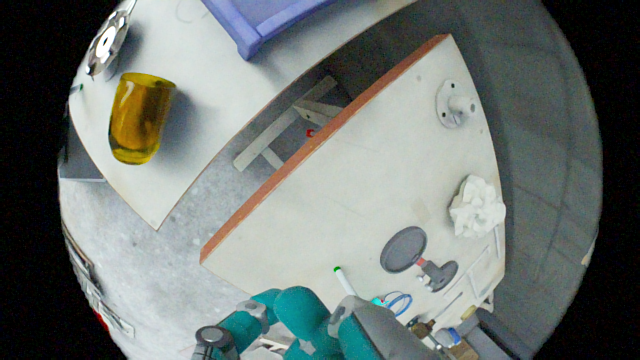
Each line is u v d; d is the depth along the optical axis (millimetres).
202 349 60
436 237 468
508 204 588
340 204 349
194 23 196
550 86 213
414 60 319
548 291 521
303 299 87
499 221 378
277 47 246
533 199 445
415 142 361
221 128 256
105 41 121
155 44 184
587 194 208
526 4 134
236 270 325
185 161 251
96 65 120
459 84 350
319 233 353
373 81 805
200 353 57
